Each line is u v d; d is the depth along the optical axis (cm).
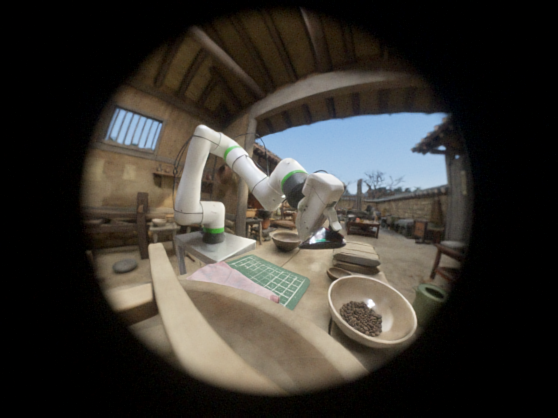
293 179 29.2
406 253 126.0
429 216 171.9
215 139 45.4
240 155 50.0
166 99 100.0
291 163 35.0
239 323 9.5
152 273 7.6
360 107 114.6
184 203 40.9
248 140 149.6
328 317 14.8
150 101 82.9
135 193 93.4
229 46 79.2
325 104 133.9
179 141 138.8
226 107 183.0
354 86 71.7
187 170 40.3
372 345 5.7
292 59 88.8
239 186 150.2
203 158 43.9
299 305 18.7
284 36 64.1
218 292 11.6
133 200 91.5
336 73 78.1
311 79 95.9
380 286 15.3
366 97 98.6
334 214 19.4
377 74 54.5
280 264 37.3
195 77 107.8
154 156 109.5
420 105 65.4
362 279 18.7
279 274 30.5
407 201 289.8
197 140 39.0
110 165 62.2
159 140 110.7
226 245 57.7
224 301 11.1
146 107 81.6
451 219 102.2
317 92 92.6
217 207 59.6
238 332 8.8
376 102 97.1
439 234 125.4
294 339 6.9
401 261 106.3
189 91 121.8
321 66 79.4
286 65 92.8
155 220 84.2
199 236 63.1
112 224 52.6
